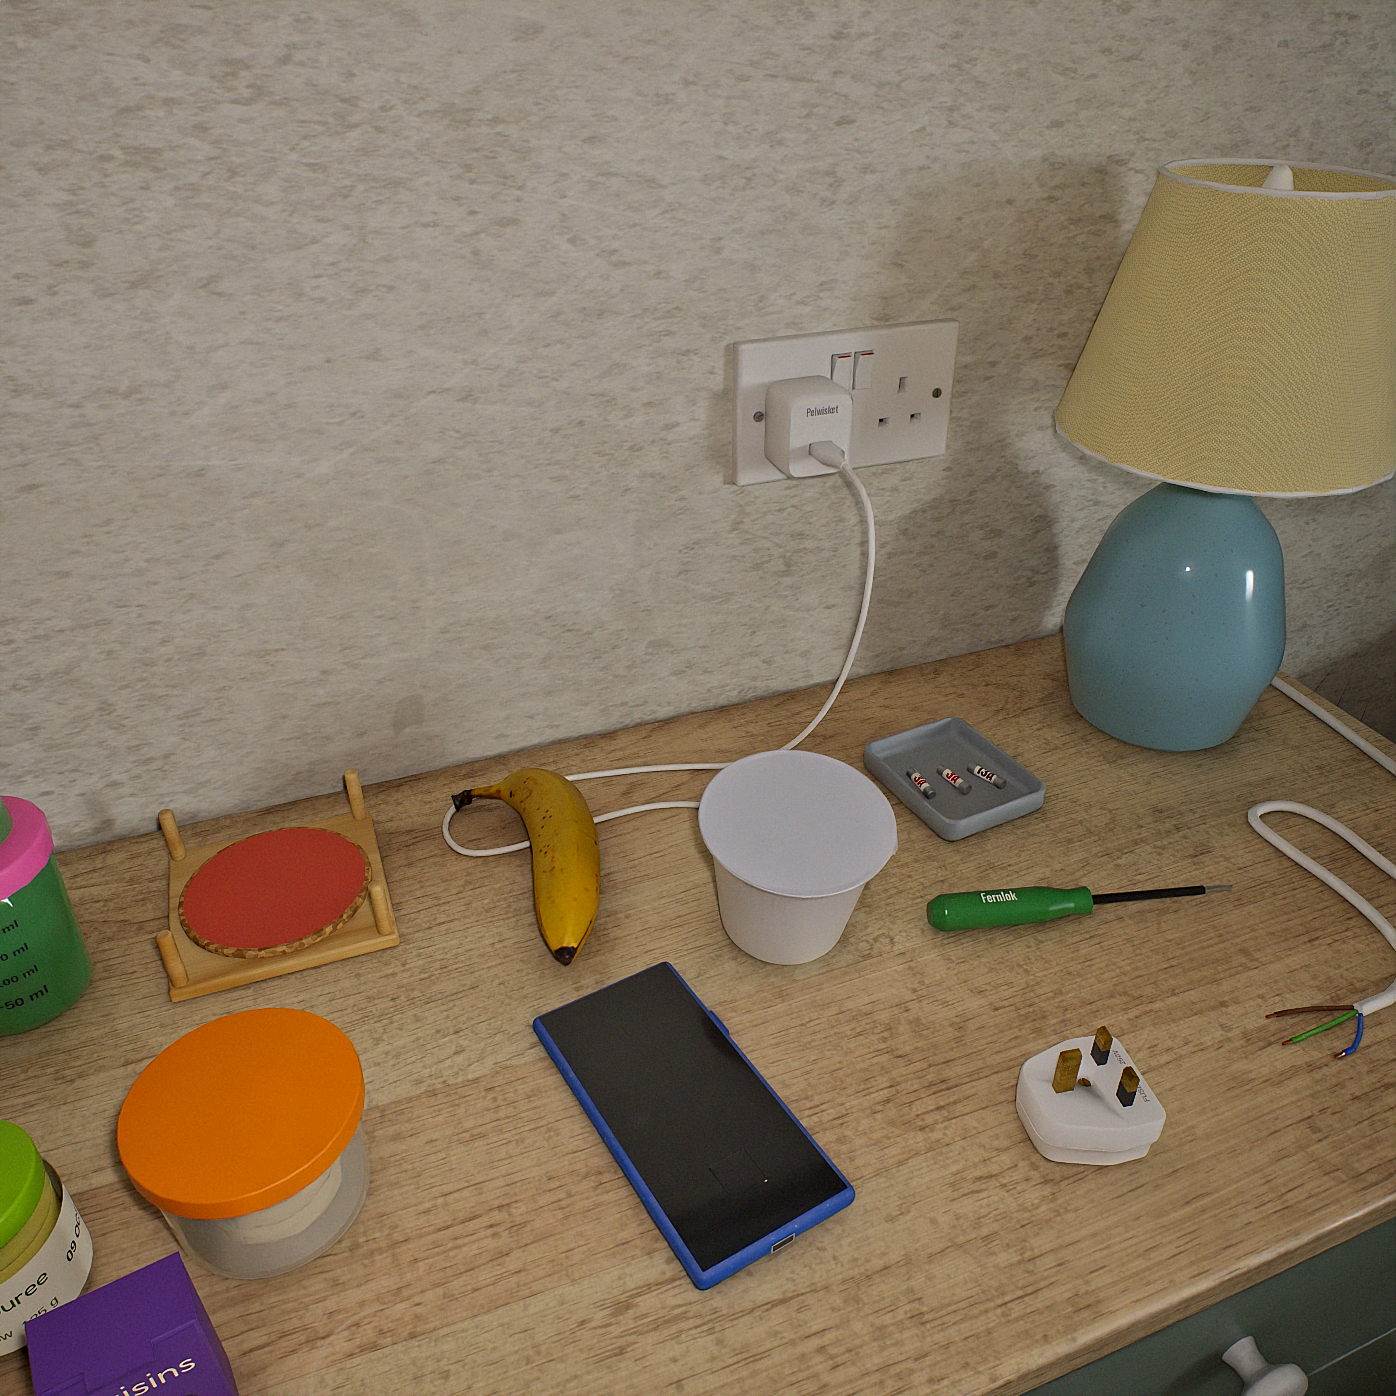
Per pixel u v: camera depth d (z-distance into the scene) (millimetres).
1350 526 921
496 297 583
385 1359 404
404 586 646
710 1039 515
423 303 572
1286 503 879
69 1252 408
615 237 590
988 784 687
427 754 708
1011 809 654
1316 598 952
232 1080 432
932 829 653
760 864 521
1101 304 721
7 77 463
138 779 646
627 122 563
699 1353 406
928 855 637
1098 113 653
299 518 604
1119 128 662
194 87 489
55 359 523
